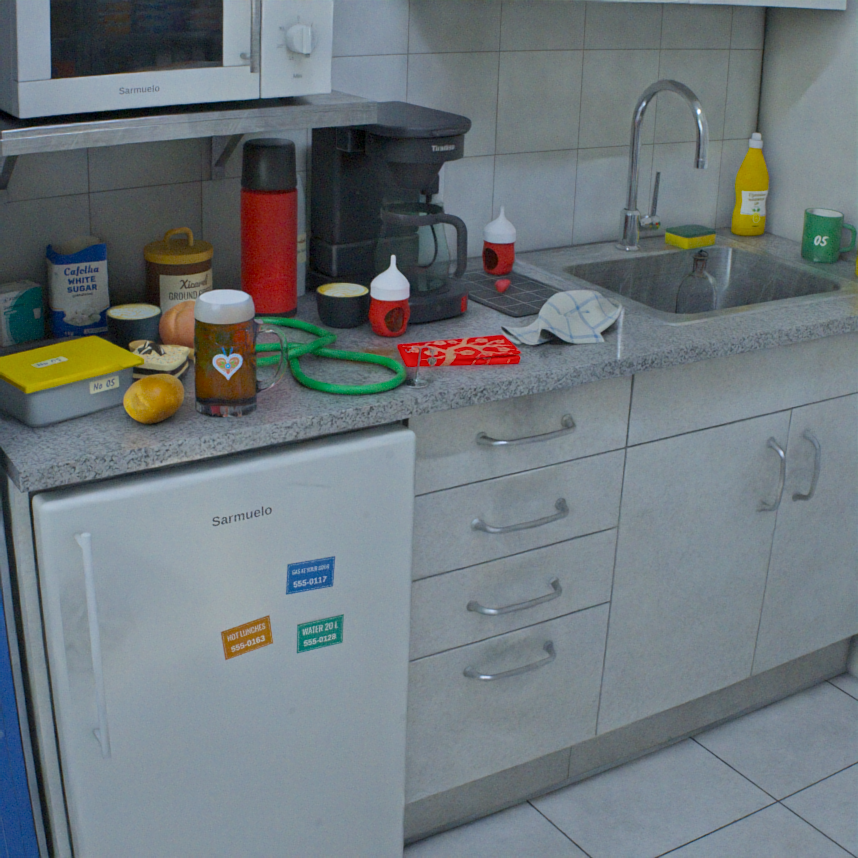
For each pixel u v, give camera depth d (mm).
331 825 2070
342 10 2278
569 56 2561
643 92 2562
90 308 2064
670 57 2693
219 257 2316
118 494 1686
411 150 2091
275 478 1801
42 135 1698
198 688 1848
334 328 2157
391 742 2077
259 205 2106
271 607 1868
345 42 2302
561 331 2103
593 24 2565
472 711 2206
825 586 2626
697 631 2450
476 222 2576
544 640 2239
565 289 2412
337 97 1965
